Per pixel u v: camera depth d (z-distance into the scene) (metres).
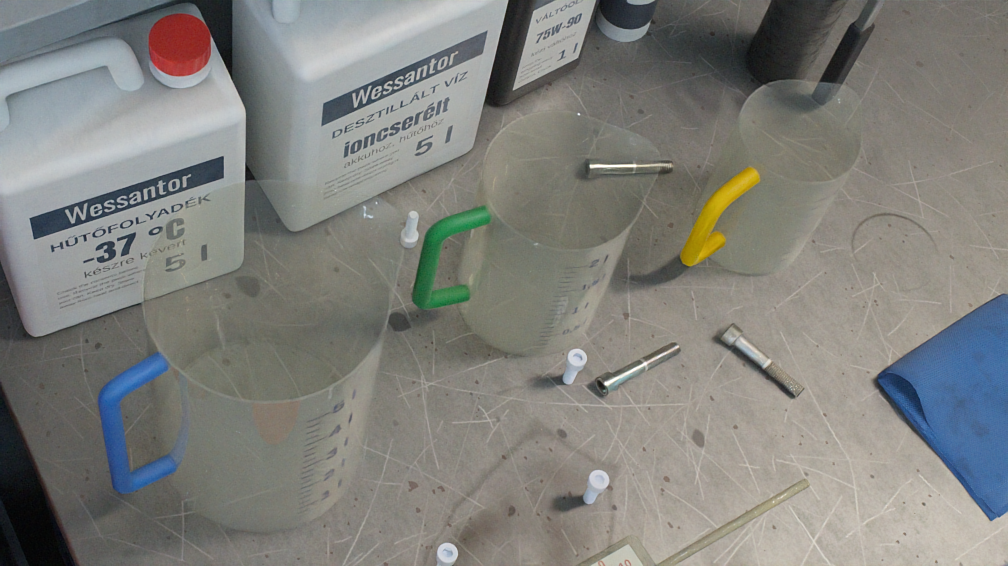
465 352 1.395
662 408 1.379
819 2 1.436
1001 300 1.436
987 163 1.525
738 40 1.583
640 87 1.548
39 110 1.199
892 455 1.368
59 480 1.317
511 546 1.309
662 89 1.548
